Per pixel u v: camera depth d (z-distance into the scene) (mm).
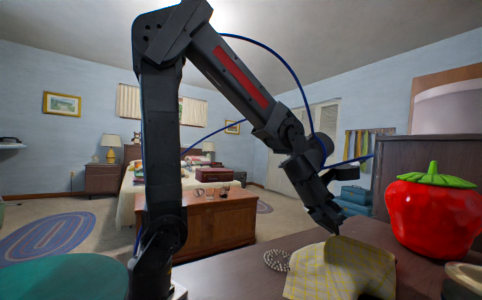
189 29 230
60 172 3011
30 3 1847
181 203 258
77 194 3137
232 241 1726
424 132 708
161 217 243
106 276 114
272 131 309
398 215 465
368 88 2646
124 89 3313
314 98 3444
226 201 1641
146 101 229
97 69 3170
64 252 1564
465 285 179
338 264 351
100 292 102
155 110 234
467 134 549
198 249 1547
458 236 394
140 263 227
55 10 1927
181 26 224
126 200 1686
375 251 373
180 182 255
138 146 3394
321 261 360
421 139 637
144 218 236
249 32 2091
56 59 2893
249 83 288
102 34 2310
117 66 3269
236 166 4832
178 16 222
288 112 320
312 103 3479
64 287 103
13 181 2741
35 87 2793
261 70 3067
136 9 1840
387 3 1583
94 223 2141
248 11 1774
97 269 119
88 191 2901
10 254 1494
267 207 3148
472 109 593
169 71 241
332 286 307
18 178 2766
